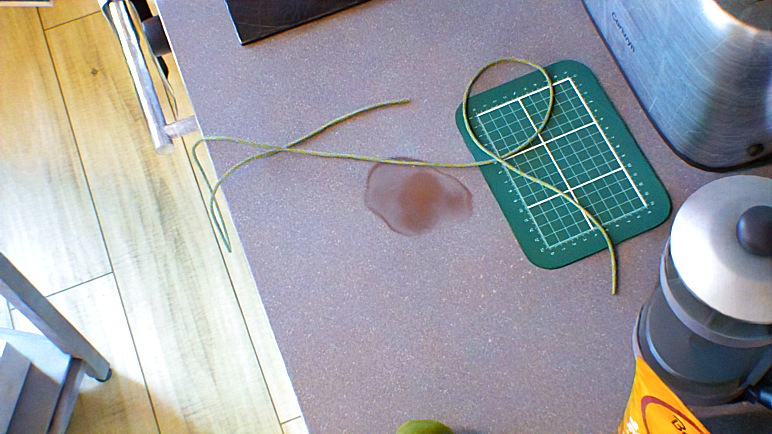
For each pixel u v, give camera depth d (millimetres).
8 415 1649
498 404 842
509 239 902
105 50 2134
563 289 879
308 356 870
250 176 946
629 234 893
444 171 934
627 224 897
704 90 822
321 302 890
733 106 817
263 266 907
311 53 998
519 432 831
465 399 846
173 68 2104
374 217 920
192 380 1824
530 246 895
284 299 893
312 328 880
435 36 996
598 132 937
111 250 1942
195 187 1985
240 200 936
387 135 954
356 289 892
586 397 839
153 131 1189
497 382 850
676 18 809
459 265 895
